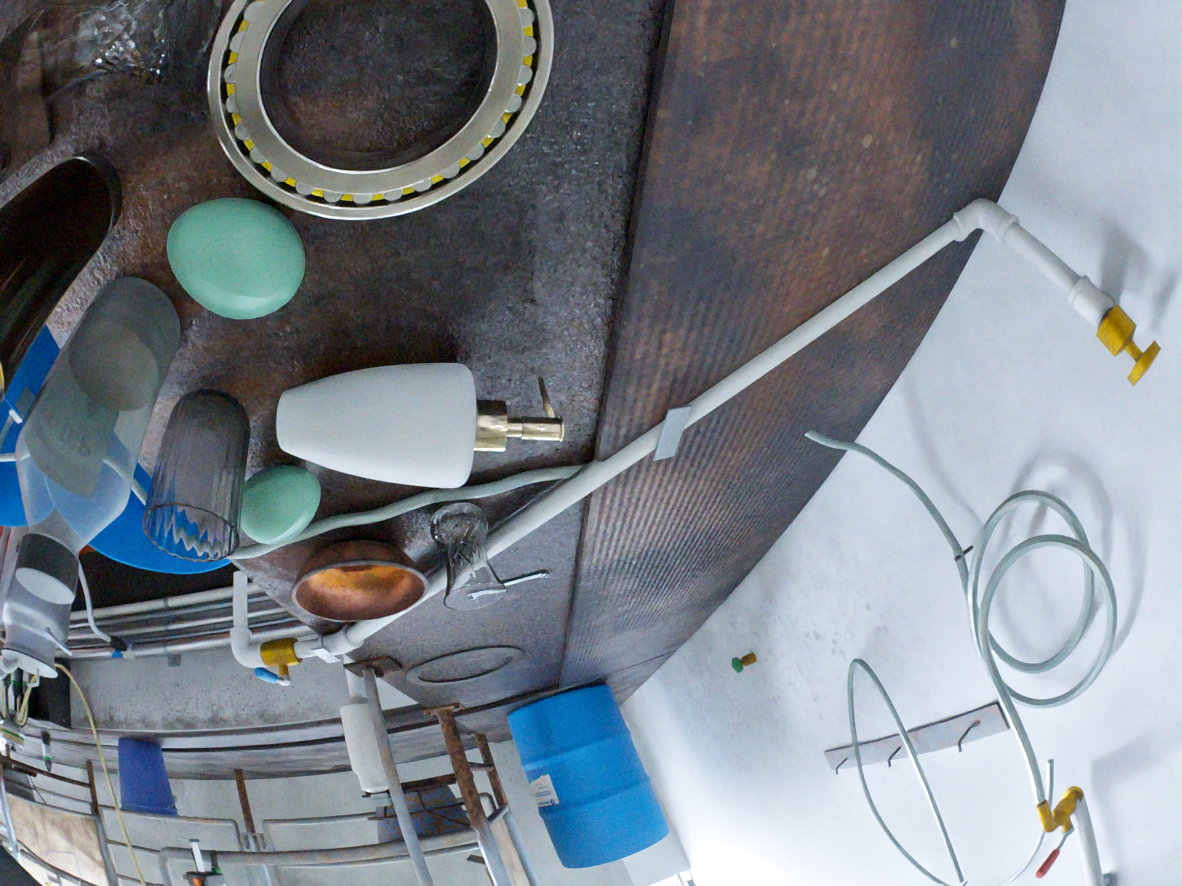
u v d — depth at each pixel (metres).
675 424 0.414
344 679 1.155
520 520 0.474
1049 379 0.351
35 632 0.592
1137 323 0.231
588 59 0.188
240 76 0.107
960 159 0.280
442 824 1.057
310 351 0.263
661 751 2.041
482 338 0.311
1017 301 0.368
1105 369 0.280
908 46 0.190
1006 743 0.406
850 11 0.169
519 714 1.421
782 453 0.578
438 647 0.756
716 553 0.794
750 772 1.181
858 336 0.436
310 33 0.127
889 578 0.640
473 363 0.325
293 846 1.692
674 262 0.294
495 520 0.495
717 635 1.258
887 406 0.598
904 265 0.359
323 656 0.557
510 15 0.134
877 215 0.312
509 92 0.163
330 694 1.117
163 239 0.162
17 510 0.445
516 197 0.241
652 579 0.777
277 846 1.655
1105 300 0.232
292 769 1.653
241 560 0.388
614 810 1.190
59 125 0.073
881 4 0.164
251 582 1.225
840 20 0.174
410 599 0.489
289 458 0.321
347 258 0.229
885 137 0.252
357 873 1.695
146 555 0.674
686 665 1.522
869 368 0.495
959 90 0.222
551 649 0.996
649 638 1.171
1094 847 0.179
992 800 0.405
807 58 0.195
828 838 0.815
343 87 0.156
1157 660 0.206
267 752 1.166
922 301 0.428
